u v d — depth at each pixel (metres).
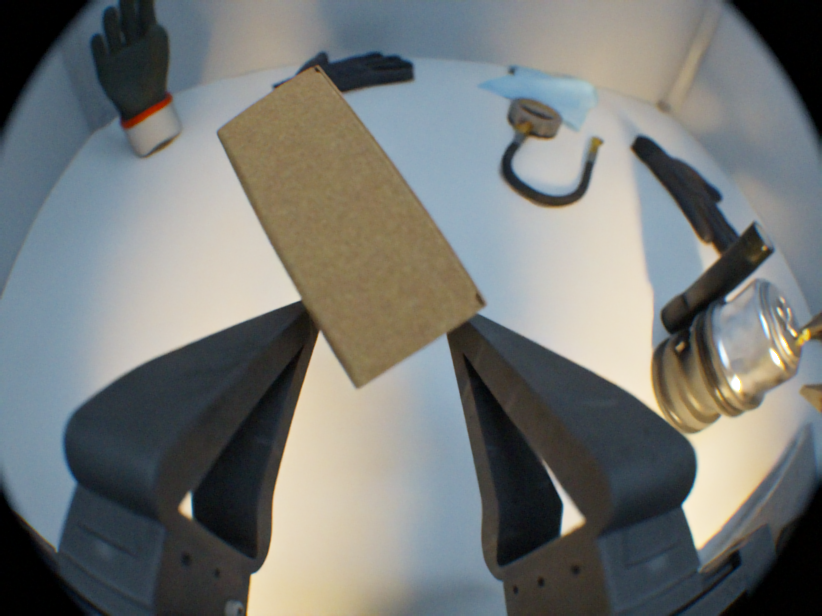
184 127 0.349
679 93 0.530
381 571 0.145
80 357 0.181
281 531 0.151
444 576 0.145
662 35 0.410
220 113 0.365
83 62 0.249
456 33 0.462
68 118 0.288
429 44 0.479
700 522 0.151
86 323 0.196
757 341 0.117
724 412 0.147
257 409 0.071
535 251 0.267
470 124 0.368
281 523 0.153
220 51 0.392
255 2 0.333
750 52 0.250
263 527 0.059
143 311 0.209
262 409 0.071
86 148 0.348
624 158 0.385
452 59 0.511
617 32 0.434
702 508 0.158
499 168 0.323
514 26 0.450
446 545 0.155
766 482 0.158
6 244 0.195
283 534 0.150
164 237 0.247
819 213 0.239
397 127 0.349
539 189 0.312
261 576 0.134
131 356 0.190
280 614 0.122
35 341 0.176
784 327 0.110
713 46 0.354
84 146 0.353
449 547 0.155
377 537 0.155
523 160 0.337
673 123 0.565
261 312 0.219
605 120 0.452
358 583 0.140
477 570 0.147
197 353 0.051
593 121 0.437
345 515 0.160
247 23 0.364
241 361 0.052
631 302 0.250
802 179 0.265
